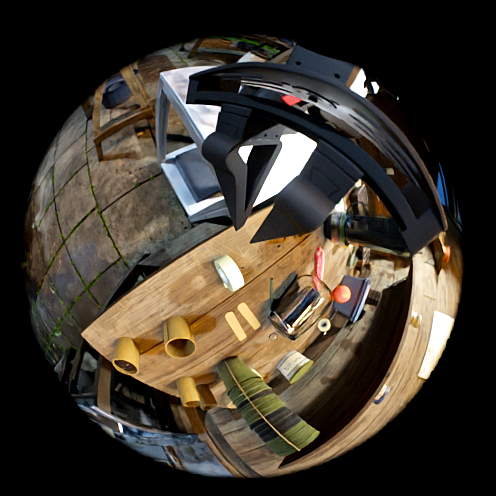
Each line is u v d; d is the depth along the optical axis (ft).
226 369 0.830
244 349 1.023
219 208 1.185
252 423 0.389
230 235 0.763
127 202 2.202
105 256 2.130
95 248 1.948
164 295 0.642
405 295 1.197
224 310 0.841
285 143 0.888
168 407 1.430
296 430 0.258
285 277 1.055
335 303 1.748
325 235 1.218
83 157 1.050
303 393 1.169
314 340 1.806
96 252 1.976
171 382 0.731
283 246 0.976
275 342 1.223
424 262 1.198
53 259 1.047
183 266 0.669
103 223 1.950
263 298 0.984
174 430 0.766
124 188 2.076
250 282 0.903
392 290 1.607
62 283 1.306
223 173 0.232
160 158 1.823
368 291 1.681
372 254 2.692
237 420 0.988
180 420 0.993
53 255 1.035
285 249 0.992
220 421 1.036
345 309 1.567
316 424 0.593
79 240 1.633
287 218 0.203
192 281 0.707
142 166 2.151
